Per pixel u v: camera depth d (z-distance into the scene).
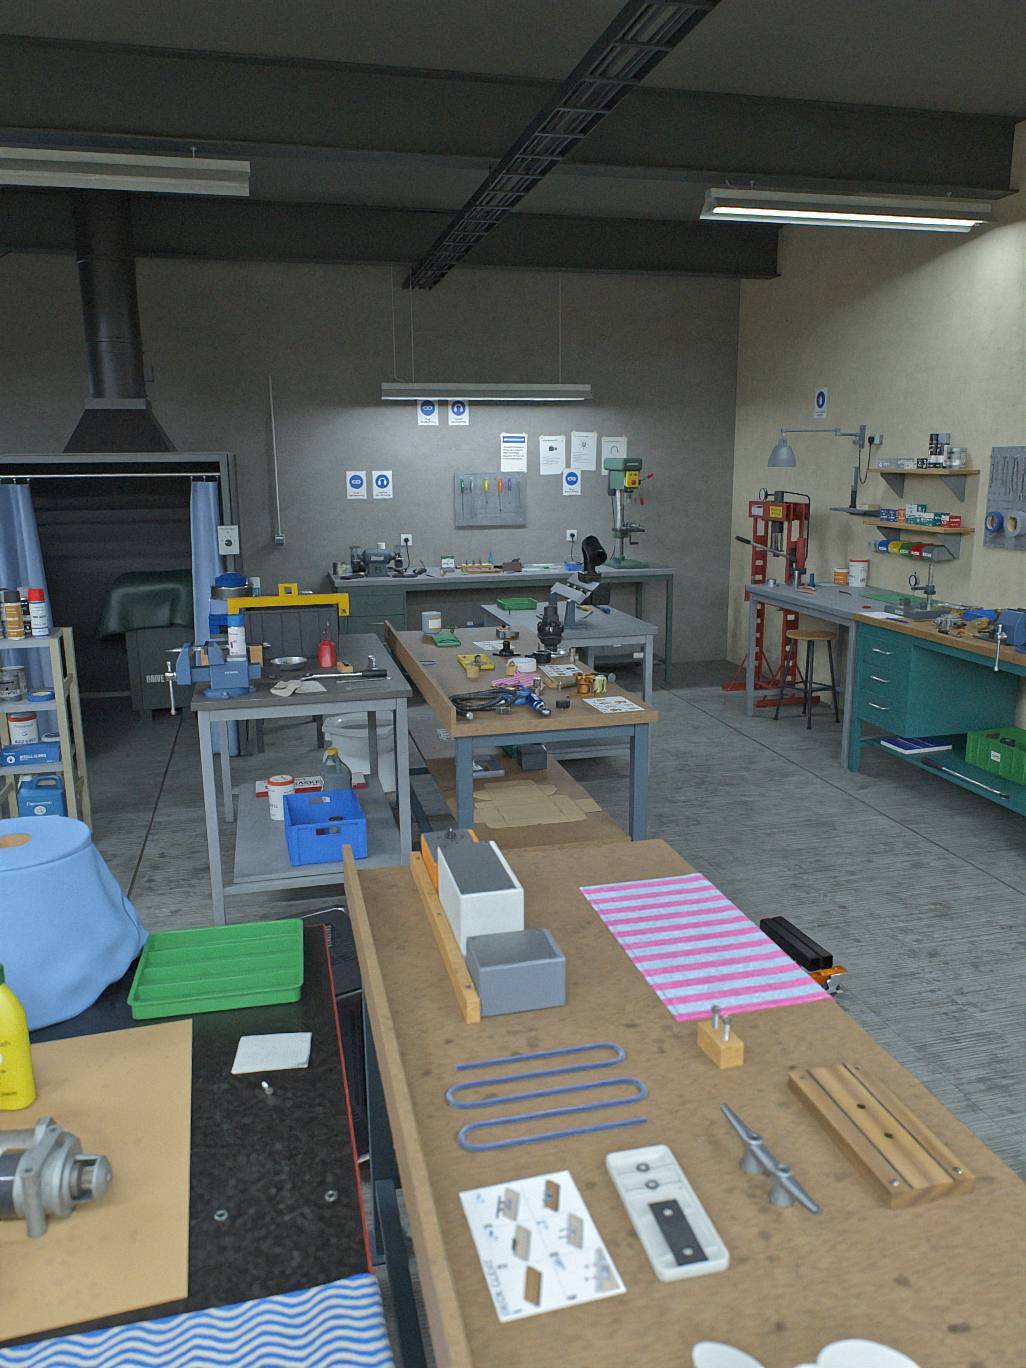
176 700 6.943
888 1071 1.428
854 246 6.613
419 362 7.709
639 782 3.522
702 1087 1.396
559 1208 1.173
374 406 7.698
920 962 3.565
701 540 8.571
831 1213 1.162
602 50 3.133
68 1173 1.282
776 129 4.887
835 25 3.988
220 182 4.390
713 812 5.079
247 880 3.875
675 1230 1.122
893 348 6.276
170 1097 1.541
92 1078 1.590
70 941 1.746
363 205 6.749
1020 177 5.163
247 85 4.305
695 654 8.782
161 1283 1.193
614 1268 1.086
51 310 7.040
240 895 4.161
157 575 7.021
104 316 5.918
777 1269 1.083
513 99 4.572
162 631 6.825
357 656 4.450
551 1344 0.994
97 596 7.433
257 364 7.435
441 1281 0.996
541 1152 1.269
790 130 4.905
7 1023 1.477
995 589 5.526
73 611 7.414
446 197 6.576
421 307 7.628
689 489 8.449
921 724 5.211
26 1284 1.193
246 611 4.297
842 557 6.976
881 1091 1.345
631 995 1.636
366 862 4.002
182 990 1.833
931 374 5.938
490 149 4.593
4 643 4.316
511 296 7.770
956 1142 1.280
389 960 1.756
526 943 1.630
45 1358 1.098
